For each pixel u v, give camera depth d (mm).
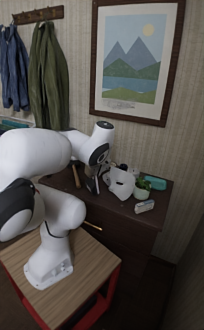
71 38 1011
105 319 1026
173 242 1241
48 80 1003
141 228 816
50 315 573
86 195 928
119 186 953
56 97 1030
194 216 1082
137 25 815
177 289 992
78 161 1145
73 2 916
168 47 793
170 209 1148
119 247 946
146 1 744
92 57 978
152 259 1393
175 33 747
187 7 694
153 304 1103
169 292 1122
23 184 305
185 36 750
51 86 1010
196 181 993
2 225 258
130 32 843
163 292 1174
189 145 937
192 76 804
